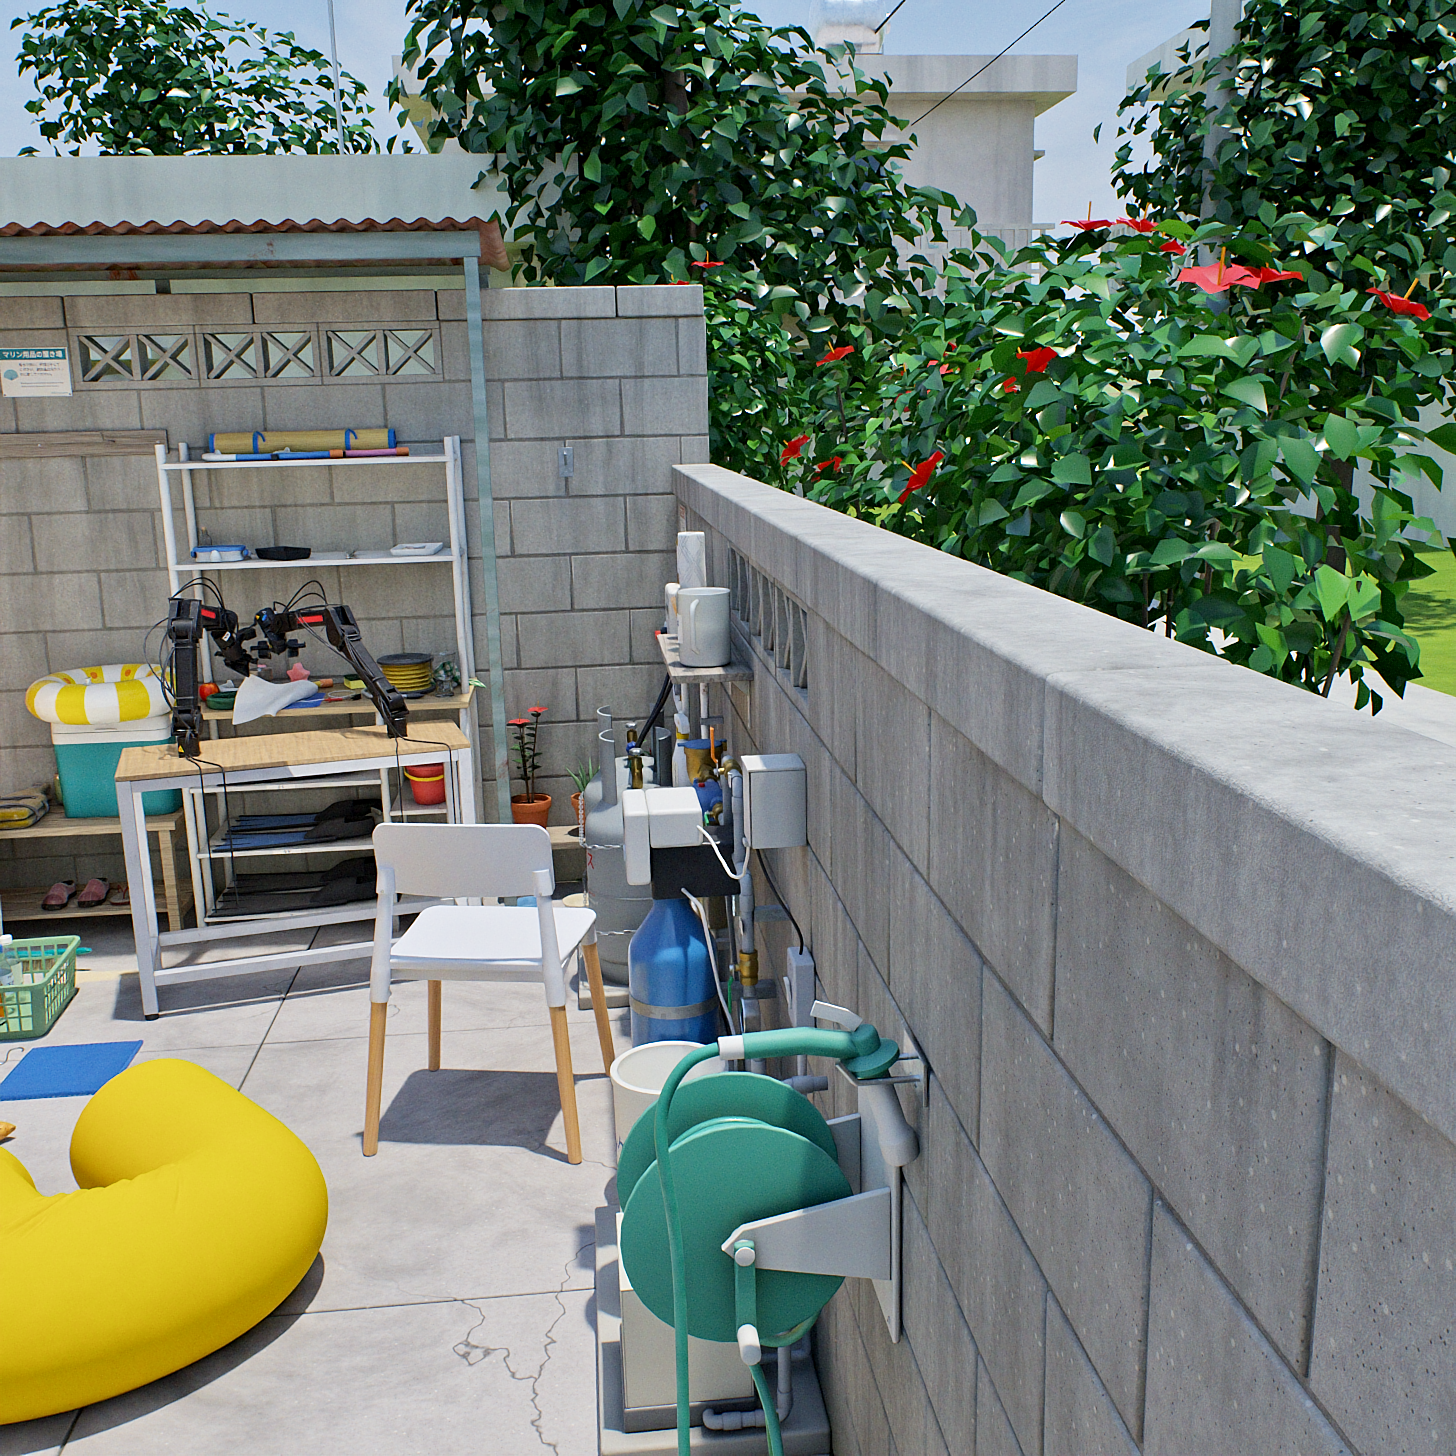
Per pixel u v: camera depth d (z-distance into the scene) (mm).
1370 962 619
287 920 4618
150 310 4761
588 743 5253
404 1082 3776
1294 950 686
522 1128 3518
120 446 4839
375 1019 3358
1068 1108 1084
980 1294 1372
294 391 4879
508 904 4802
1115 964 969
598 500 5067
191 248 4259
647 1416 2383
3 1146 3494
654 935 2782
